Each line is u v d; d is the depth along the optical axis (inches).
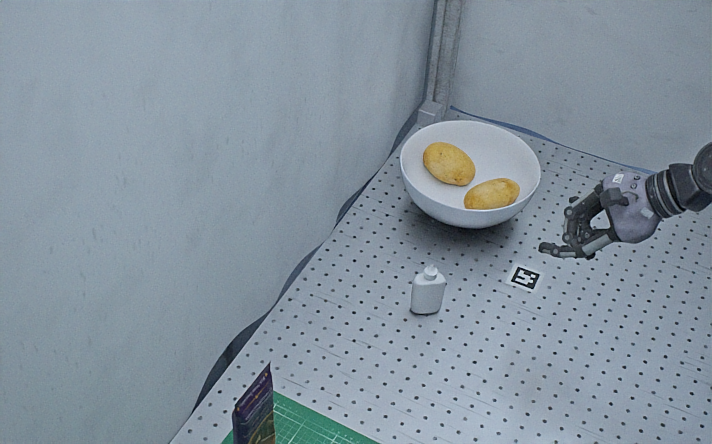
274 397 52.62
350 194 65.02
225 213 48.46
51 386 38.83
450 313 57.85
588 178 67.82
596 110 67.31
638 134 67.09
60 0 30.27
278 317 57.01
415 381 53.97
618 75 64.80
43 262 34.90
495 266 60.96
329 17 50.22
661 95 64.50
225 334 54.30
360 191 111.49
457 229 63.33
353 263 60.59
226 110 44.34
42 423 39.45
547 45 66.48
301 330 56.35
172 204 42.19
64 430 41.12
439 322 57.28
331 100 54.41
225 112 44.34
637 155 68.31
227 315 53.58
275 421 51.47
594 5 62.58
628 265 61.56
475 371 54.69
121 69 34.51
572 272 60.94
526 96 69.95
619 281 60.47
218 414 51.75
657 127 66.28
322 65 51.84
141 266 40.89
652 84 64.13
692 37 61.07
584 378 54.67
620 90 65.44
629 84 64.83
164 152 39.94
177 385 48.63
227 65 42.76
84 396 41.20
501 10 65.99
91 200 35.90
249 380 53.51
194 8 38.73
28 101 30.80
